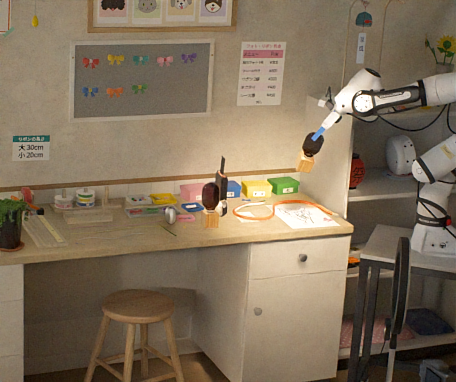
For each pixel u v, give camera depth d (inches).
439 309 208.67
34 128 172.62
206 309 188.35
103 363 174.97
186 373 189.49
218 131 185.72
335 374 184.28
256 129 188.51
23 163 173.70
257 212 179.12
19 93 169.90
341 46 190.09
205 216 169.61
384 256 161.51
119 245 160.82
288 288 174.98
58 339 185.83
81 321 186.50
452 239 162.84
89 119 175.18
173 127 182.15
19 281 156.05
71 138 175.60
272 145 190.76
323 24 187.35
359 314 164.68
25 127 171.98
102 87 174.62
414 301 213.81
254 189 185.88
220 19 179.19
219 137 186.15
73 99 173.07
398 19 192.98
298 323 177.91
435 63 198.99
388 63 194.99
